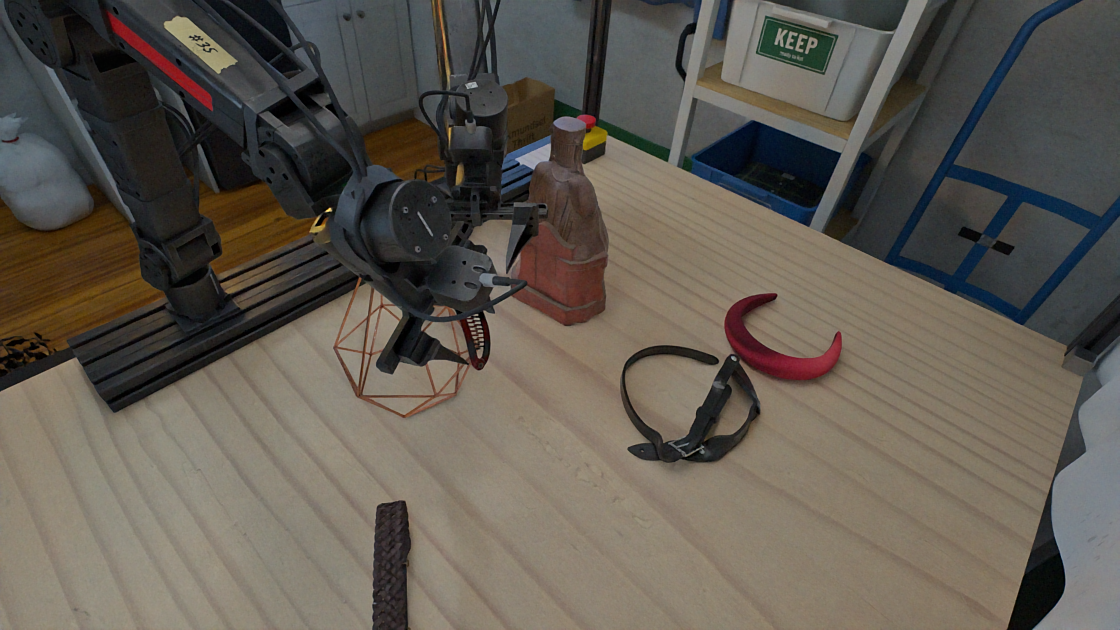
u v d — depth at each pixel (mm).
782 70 1300
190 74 418
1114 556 541
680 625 543
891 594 574
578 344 805
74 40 462
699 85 1418
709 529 615
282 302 777
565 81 2362
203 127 634
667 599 559
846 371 795
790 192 1704
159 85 2358
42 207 2231
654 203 1086
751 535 612
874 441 711
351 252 443
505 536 597
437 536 593
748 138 1809
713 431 709
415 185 424
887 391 772
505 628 533
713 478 660
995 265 1604
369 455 658
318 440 669
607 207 1067
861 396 763
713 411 698
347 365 754
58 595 532
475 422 699
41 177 2186
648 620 544
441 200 446
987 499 659
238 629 520
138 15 412
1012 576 594
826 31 1194
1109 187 1356
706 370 782
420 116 3206
